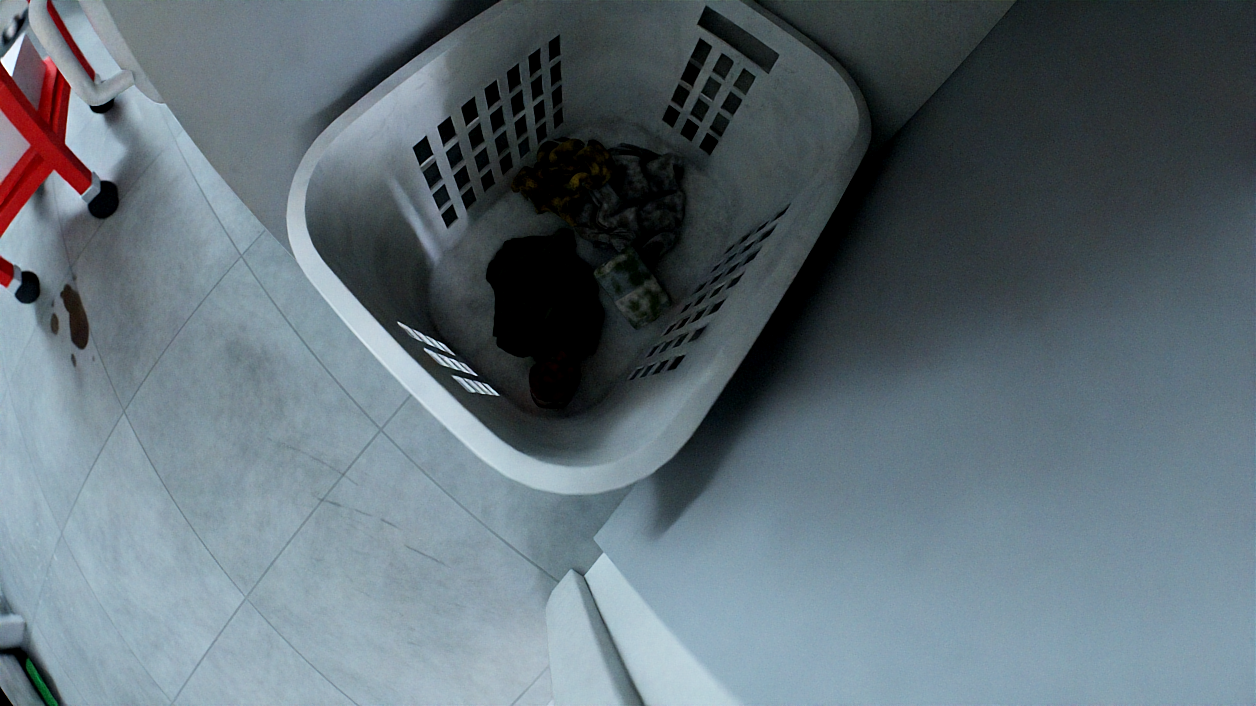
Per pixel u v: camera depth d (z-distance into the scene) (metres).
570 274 0.620
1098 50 0.165
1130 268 0.096
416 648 0.417
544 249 0.608
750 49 0.641
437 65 0.424
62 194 0.465
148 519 0.359
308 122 0.382
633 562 0.335
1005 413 0.120
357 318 0.315
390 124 0.416
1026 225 0.171
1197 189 0.075
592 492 0.307
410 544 0.473
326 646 0.383
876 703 0.077
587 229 0.648
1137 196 0.104
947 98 0.430
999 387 0.131
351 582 0.432
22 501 0.225
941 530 0.111
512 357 0.588
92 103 0.206
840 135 0.523
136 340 0.450
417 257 0.562
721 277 0.557
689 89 0.666
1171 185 0.088
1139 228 0.098
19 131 0.237
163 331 0.472
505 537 0.503
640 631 0.270
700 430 0.480
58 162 0.336
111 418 0.390
